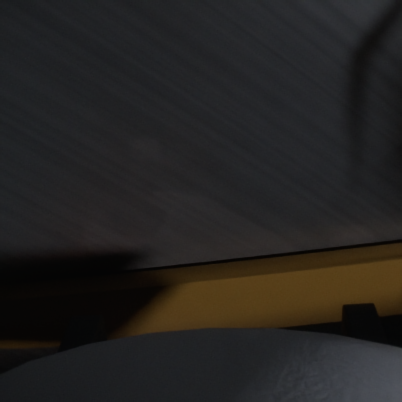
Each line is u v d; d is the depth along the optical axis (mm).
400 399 52
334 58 85
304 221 106
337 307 115
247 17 81
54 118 92
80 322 93
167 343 60
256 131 93
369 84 87
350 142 94
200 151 96
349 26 81
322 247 110
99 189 102
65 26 82
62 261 114
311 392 51
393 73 86
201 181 100
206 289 112
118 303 115
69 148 96
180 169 99
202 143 95
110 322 119
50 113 92
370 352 59
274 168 98
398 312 116
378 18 80
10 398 56
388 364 57
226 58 85
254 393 51
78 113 92
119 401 51
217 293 112
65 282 116
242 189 101
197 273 112
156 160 98
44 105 91
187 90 89
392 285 110
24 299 115
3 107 91
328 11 80
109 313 117
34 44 84
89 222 107
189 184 101
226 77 87
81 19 82
